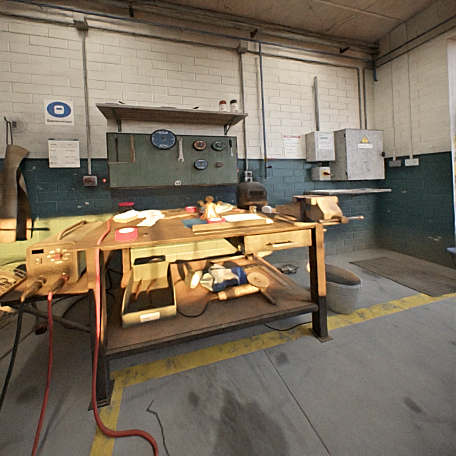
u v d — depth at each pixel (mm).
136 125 1355
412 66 1621
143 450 514
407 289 1205
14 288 699
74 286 706
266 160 1553
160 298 932
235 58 1549
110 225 887
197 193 1460
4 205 1064
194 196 1455
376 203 1916
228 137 1496
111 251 1060
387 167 1832
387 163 1831
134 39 1359
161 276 1139
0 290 948
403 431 537
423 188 1592
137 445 524
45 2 1224
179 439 534
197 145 1392
